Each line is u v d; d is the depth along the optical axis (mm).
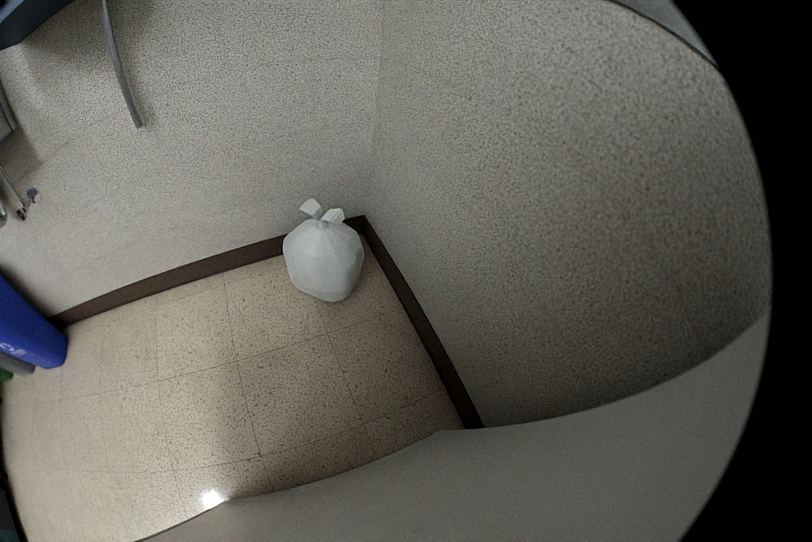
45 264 491
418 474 315
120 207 535
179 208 637
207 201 662
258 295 863
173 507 435
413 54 381
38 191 336
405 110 495
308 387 692
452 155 420
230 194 677
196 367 705
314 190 784
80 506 312
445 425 621
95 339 717
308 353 751
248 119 521
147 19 223
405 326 806
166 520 401
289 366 726
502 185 336
